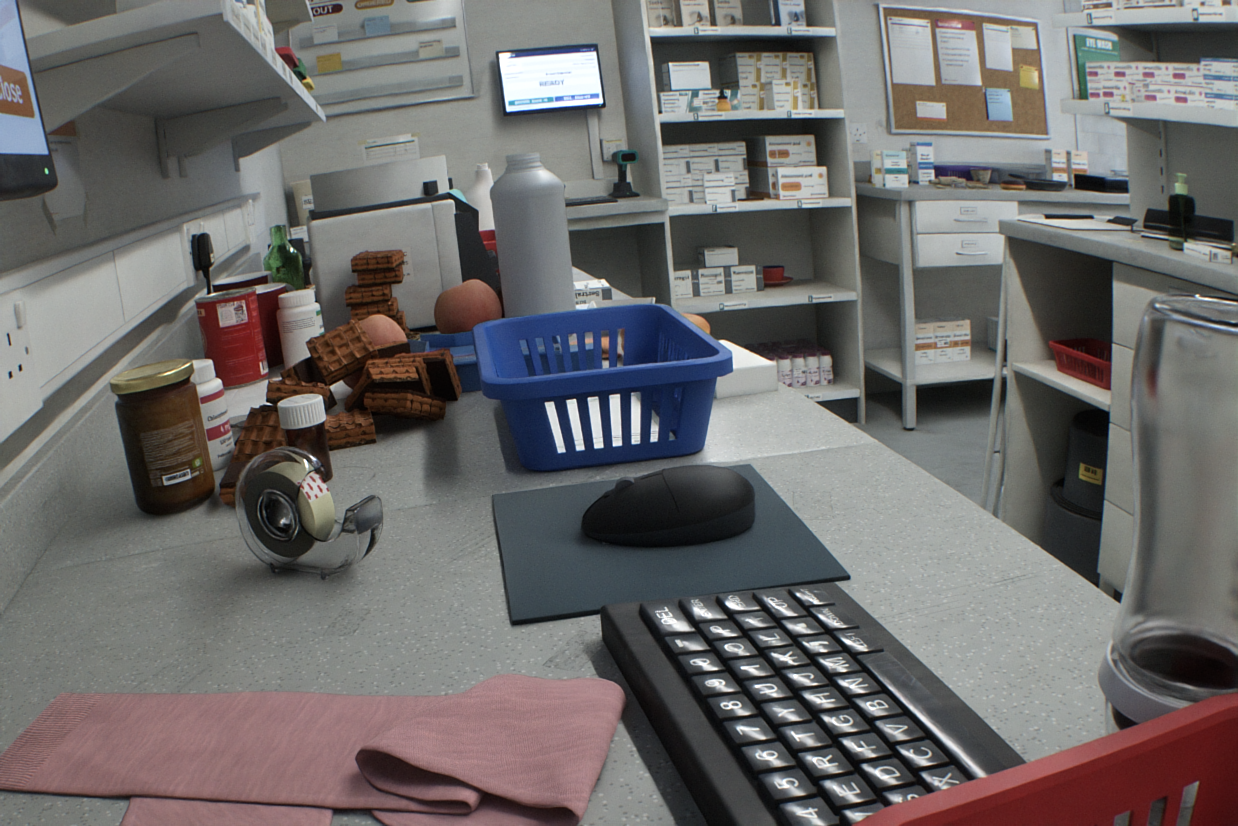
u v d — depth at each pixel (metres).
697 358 0.795
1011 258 2.390
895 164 3.528
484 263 1.334
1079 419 2.423
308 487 0.609
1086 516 2.370
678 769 0.405
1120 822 0.332
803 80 3.536
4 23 0.381
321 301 1.309
